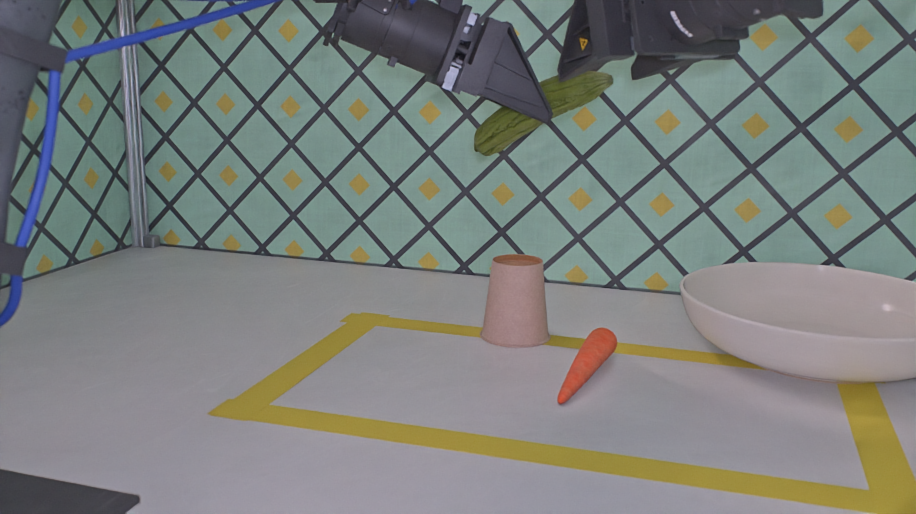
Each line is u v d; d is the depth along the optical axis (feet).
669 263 3.871
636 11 2.074
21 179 3.859
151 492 2.125
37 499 1.913
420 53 2.580
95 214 4.331
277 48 4.203
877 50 3.452
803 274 3.507
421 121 4.069
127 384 2.783
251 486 2.161
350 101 4.151
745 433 2.505
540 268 3.193
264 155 4.347
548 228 3.999
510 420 2.565
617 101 3.788
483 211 4.074
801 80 3.556
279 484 2.173
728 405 2.699
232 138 4.379
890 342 2.614
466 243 4.132
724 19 1.992
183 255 4.448
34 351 3.060
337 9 2.532
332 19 2.524
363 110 4.142
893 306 3.304
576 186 3.920
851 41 3.472
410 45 2.566
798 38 3.526
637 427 2.533
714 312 2.878
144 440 2.398
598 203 3.907
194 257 4.411
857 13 3.445
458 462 2.303
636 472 2.264
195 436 2.427
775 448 2.415
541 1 3.792
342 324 3.408
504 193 4.025
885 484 2.222
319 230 4.346
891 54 3.440
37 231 3.975
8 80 1.669
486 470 2.262
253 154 4.364
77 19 4.102
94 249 4.345
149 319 3.429
